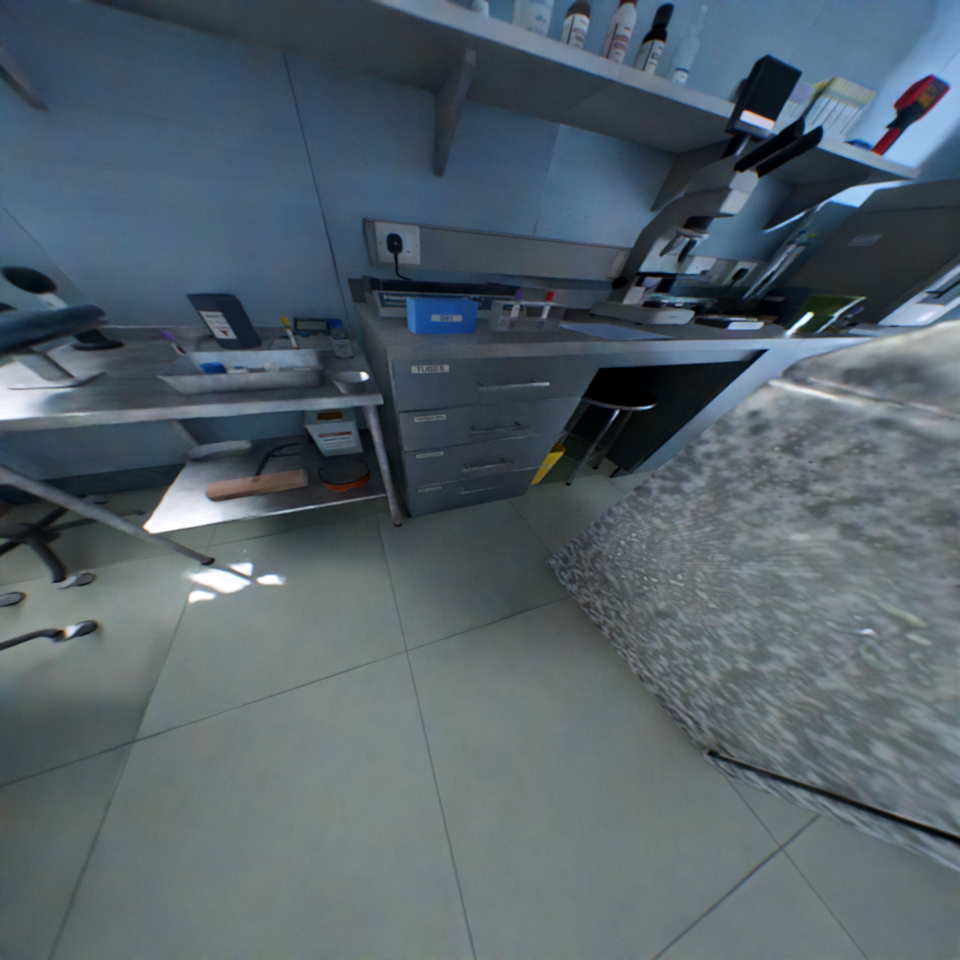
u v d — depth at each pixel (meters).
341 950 0.402
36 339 0.406
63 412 0.392
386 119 0.555
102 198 0.536
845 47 0.659
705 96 0.528
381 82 0.519
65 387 0.456
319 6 0.376
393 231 0.645
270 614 0.772
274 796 0.513
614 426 1.286
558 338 0.518
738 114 0.497
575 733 0.606
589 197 0.759
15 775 0.516
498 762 0.564
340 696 0.635
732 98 0.676
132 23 0.416
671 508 0.461
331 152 0.570
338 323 0.604
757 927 0.434
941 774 0.285
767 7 0.576
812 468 0.302
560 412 0.719
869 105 0.769
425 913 0.428
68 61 0.425
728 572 0.411
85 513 0.567
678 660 0.543
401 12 0.377
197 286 0.680
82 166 0.502
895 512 0.262
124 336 0.697
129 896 0.426
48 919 0.408
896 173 0.764
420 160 0.614
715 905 0.448
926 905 0.458
